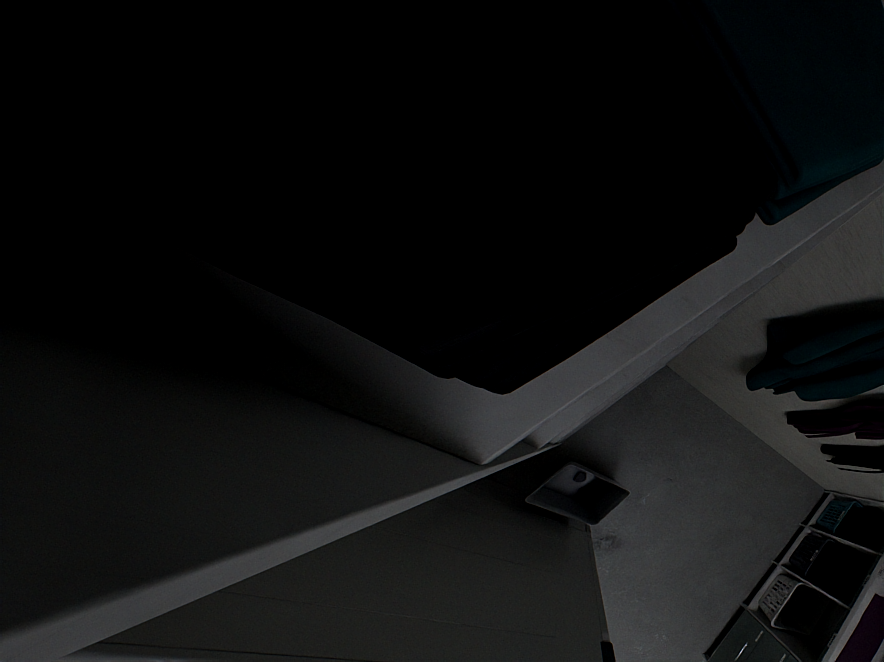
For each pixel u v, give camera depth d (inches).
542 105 4.47
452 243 4.03
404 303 3.81
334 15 3.37
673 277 8.24
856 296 28.67
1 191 3.81
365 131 3.56
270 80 3.17
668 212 5.62
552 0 4.45
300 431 3.85
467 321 4.17
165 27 2.83
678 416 70.87
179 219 2.94
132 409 2.60
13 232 3.87
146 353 3.83
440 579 20.55
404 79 3.70
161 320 4.49
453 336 4.12
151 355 3.85
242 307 4.87
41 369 2.52
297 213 3.32
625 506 65.54
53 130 2.59
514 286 4.43
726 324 42.74
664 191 5.55
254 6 3.08
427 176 3.86
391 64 3.63
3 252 3.85
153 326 4.46
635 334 8.48
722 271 9.91
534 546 33.58
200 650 10.67
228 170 3.07
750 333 42.03
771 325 36.11
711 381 64.40
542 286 4.63
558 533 41.85
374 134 3.60
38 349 2.77
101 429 2.20
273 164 3.22
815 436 57.03
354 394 5.63
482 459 6.79
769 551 92.36
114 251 4.25
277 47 3.18
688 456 73.34
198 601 12.11
